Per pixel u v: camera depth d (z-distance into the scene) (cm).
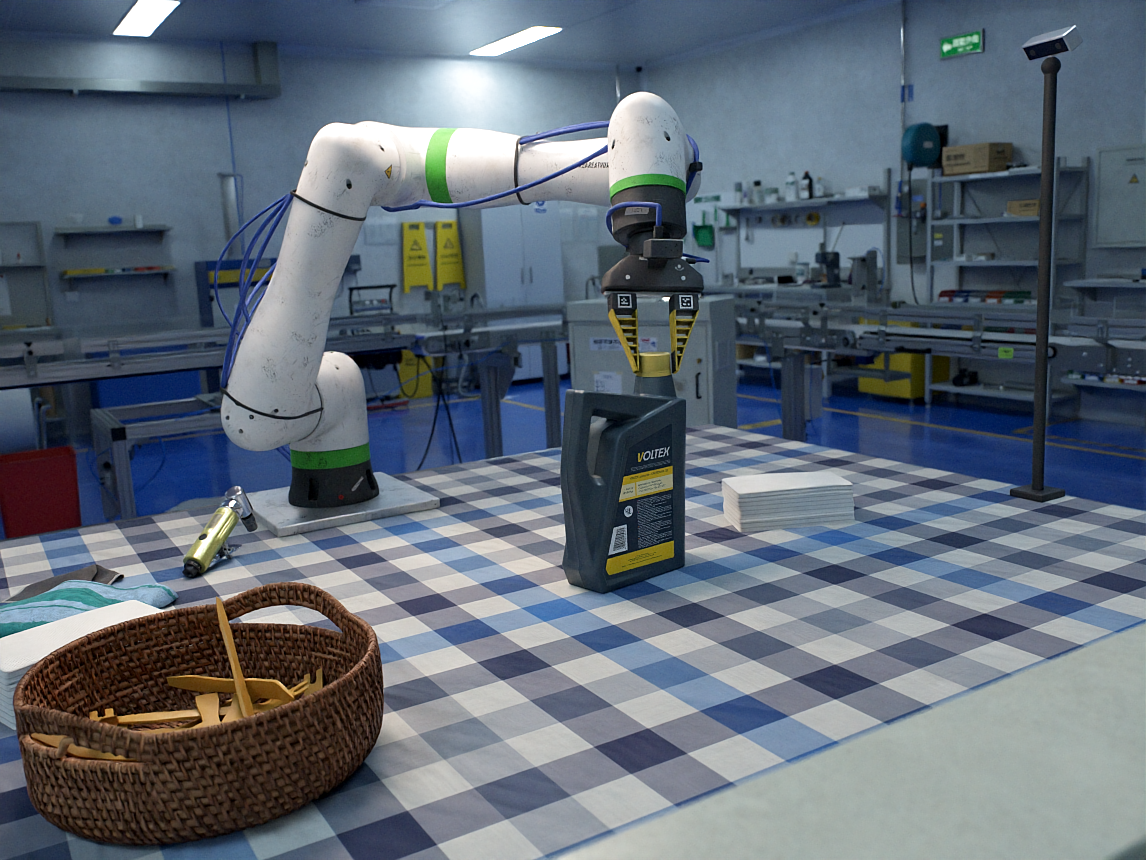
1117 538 144.2
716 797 43.2
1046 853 38.3
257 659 105.7
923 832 40.0
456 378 916.5
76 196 785.0
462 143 158.8
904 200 780.9
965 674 103.4
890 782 43.7
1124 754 45.1
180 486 604.1
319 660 103.6
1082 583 127.3
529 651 114.4
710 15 808.5
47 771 80.3
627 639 116.5
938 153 740.6
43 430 604.6
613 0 741.2
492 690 104.9
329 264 151.8
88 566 146.6
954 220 706.1
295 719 80.8
